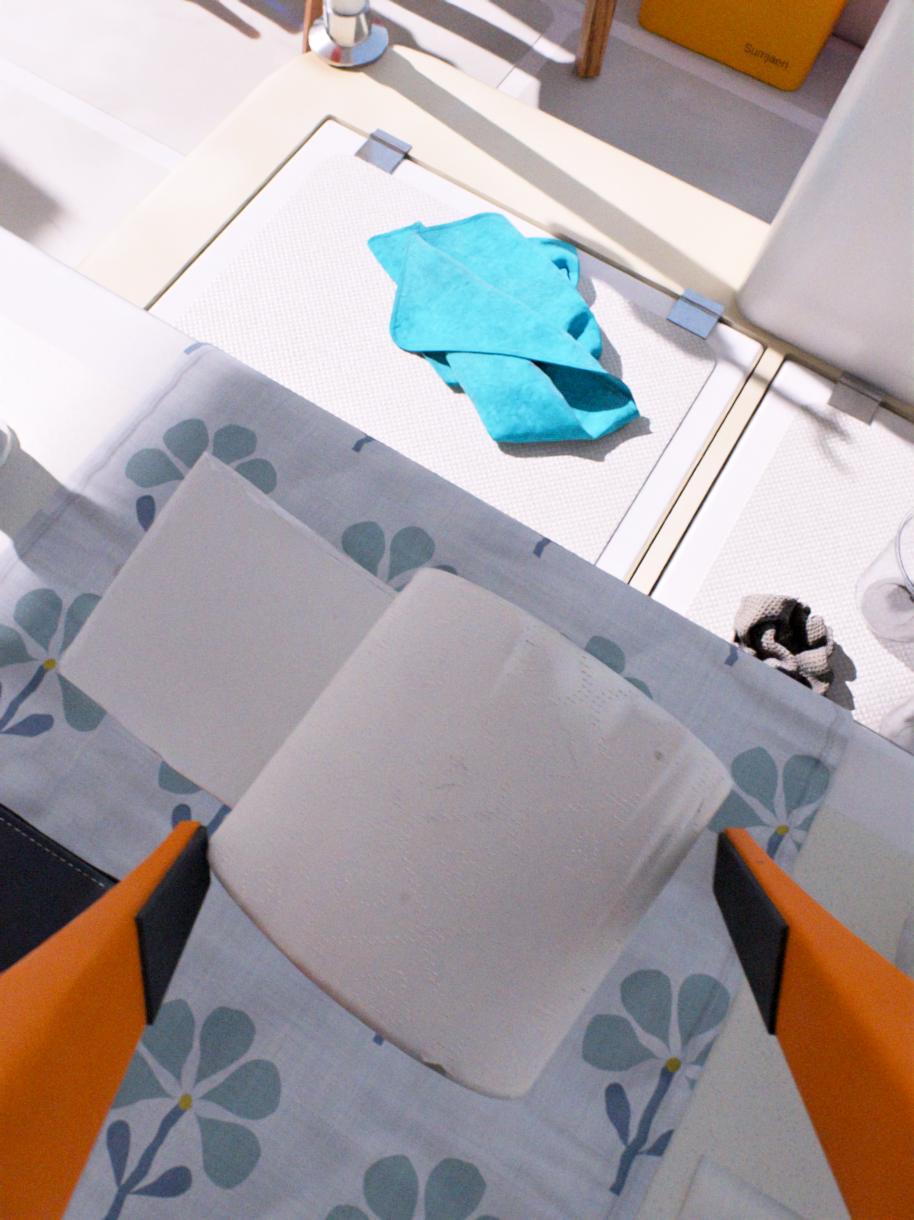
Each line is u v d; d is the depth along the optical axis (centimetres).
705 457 73.6
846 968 10.7
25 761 35.2
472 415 73.6
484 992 12.6
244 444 40.9
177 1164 30.7
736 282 80.3
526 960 12.8
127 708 19.9
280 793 14.1
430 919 12.5
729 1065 32.9
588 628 38.6
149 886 12.6
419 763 13.2
